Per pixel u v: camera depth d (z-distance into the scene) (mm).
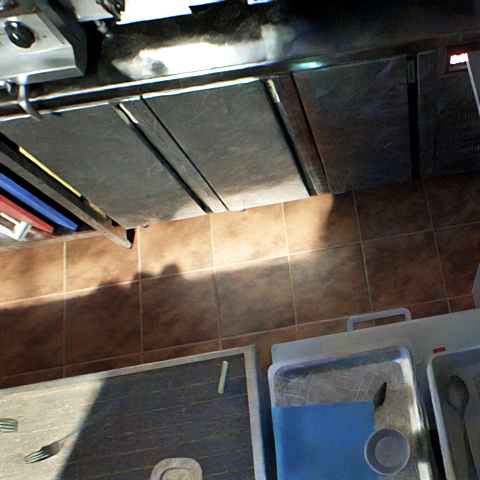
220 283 2030
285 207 2117
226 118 1458
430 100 1542
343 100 1474
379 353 869
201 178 1706
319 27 1304
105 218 1900
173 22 1312
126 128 1424
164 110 1386
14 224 1897
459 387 804
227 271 2044
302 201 2124
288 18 1312
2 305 2014
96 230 1892
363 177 1876
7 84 1194
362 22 1306
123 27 1310
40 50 1192
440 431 795
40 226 1822
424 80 1456
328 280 2029
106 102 1327
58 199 1670
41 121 1345
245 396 1000
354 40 1291
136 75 1269
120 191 1693
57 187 1642
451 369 818
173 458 963
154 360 1949
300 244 2072
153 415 992
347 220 2099
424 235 2077
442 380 814
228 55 1283
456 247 2062
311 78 1372
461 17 1308
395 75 1417
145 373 1014
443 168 2080
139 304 2010
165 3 1214
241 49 1287
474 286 1926
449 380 800
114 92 1280
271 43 1292
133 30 1307
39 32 1148
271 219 2103
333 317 1988
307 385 872
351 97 1468
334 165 1771
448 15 1310
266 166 1707
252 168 1703
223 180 1738
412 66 1433
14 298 2022
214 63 1277
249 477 959
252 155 1638
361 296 2009
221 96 1375
